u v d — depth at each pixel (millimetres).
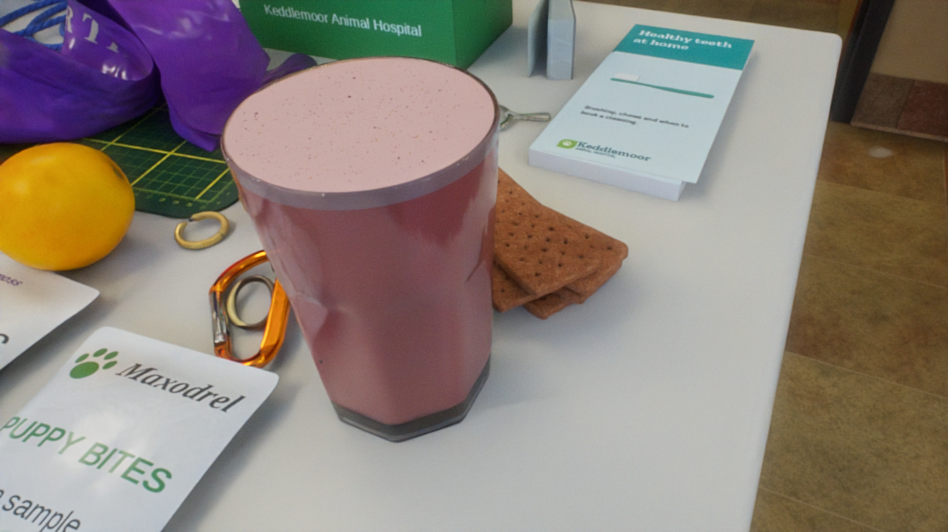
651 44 520
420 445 270
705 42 519
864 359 1225
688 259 348
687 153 401
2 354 299
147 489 240
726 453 262
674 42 521
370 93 224
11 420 267
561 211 384
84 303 326
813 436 1108
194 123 427
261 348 300
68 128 450
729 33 559
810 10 2455
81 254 337
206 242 369
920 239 1470
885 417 1130
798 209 376
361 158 193
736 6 2512
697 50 508
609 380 291
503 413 280
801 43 539
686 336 308
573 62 498
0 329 306
